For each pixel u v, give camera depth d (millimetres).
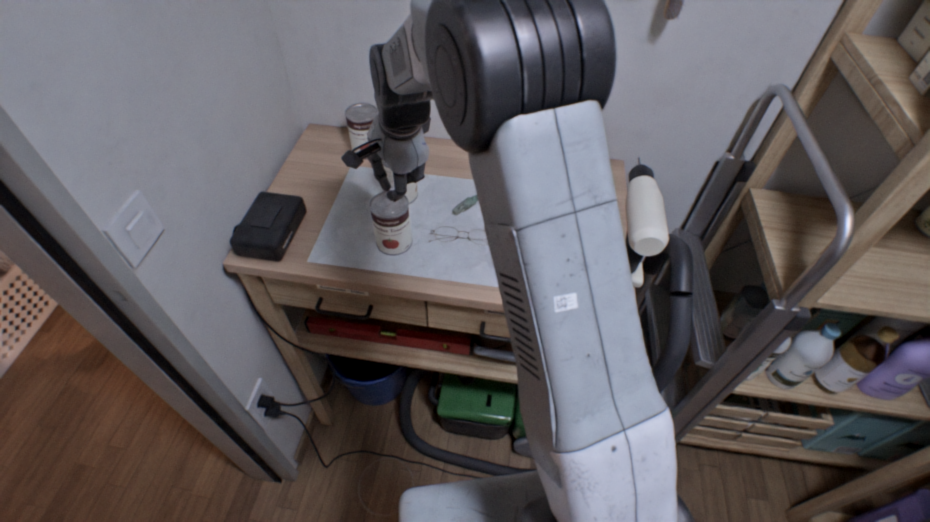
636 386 325
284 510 1477
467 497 520
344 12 1020
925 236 1055
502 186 294
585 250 302
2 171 551
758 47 941
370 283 933
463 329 1037
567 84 280
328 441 1616
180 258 863
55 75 579
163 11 738
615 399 320
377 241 966
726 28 925
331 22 1041
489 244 347
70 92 603
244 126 1008
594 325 310
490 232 337
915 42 793
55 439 1587
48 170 575
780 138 1034
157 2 724
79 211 627
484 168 313
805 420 1334
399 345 1294
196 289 921
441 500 518
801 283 777
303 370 1328
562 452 316
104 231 681
